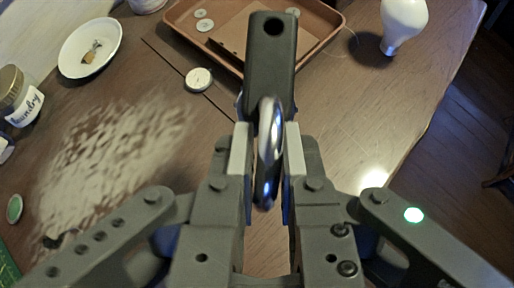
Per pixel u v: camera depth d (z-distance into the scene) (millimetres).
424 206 1162
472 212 1135
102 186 356
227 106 375
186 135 370
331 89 378
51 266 65
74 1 396
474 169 1192
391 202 85
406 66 385
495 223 1109
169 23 389
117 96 393
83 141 376
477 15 416
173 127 374
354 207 91
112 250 71
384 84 377
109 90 397
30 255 331
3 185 365
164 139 369
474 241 1098
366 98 372
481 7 423
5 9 295
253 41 145
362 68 386
